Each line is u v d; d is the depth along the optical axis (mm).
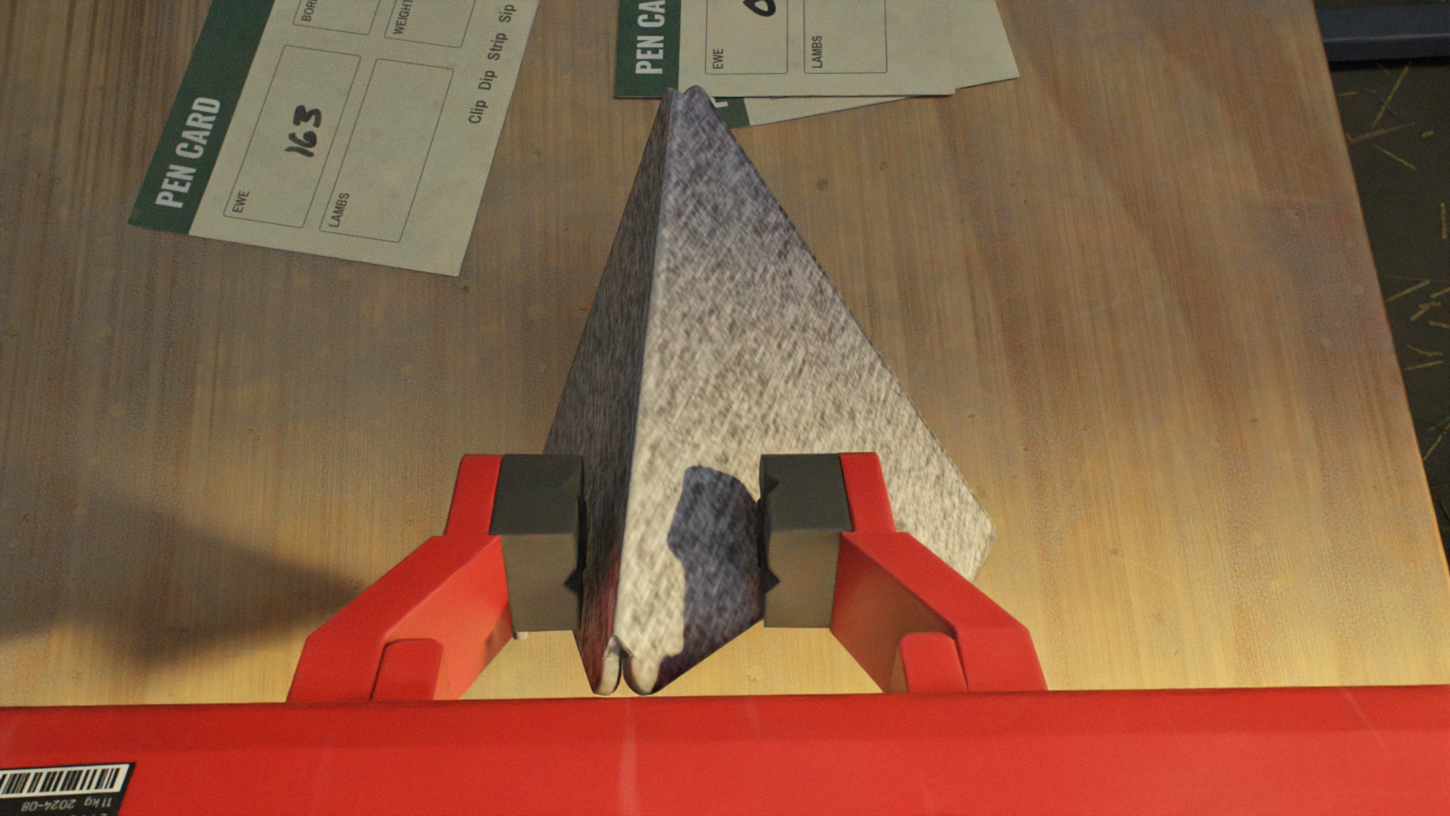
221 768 99
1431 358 1215
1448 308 1230
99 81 378
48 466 341
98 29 384
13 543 335
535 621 146
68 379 349
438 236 357
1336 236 350
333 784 98
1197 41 370
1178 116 363
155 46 381
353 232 358
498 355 347
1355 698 109
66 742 101
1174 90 365
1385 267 1245
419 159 365
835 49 369
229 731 102
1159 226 352
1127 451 333
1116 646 318
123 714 104
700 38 372
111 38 382
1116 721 106
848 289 350
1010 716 106
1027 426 336
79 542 334
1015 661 120
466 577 132
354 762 100
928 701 108
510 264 355
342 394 345
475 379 345
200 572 331
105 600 329
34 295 357
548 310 350
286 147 368
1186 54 369
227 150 368
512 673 320
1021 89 367
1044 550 326
